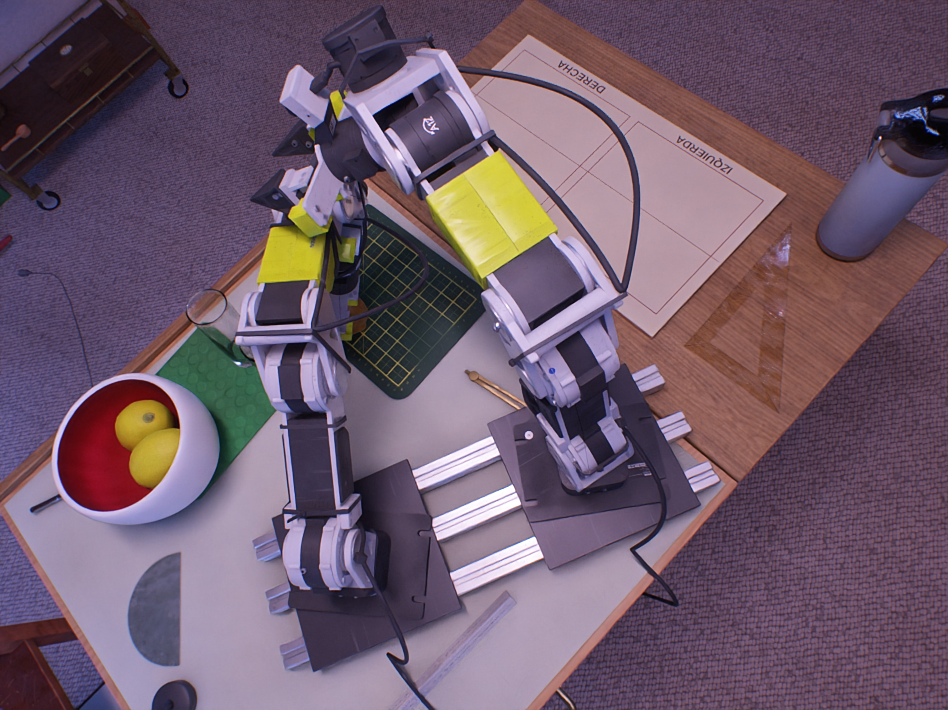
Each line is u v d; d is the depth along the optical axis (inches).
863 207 29.54
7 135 87.68
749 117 77.83
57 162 95.28
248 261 39.77
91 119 97.04
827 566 60.54
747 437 31.78
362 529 26.98
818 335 32.83
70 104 87.57
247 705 31.65
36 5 89.02
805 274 34.00
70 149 95.71
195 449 31.18
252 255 39.86
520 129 39.63
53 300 86.85
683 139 37.43
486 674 30.27
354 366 36.75
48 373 83.04
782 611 59.95
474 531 32.54
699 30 83.31
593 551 29.83
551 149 38.76
